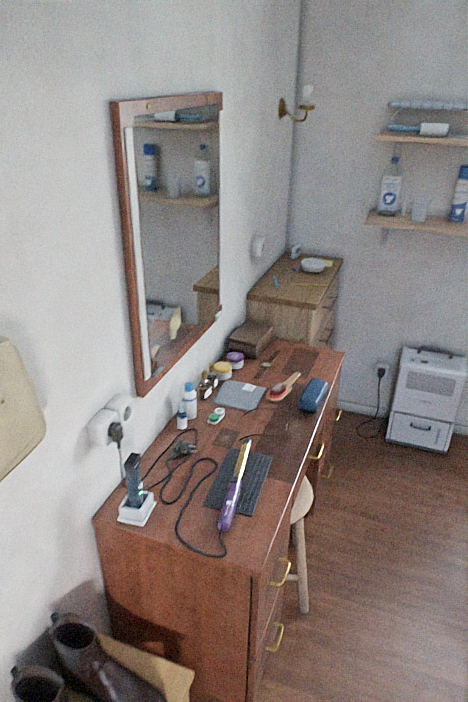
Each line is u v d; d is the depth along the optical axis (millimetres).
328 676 1678
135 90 1128
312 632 1811
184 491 1366
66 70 913
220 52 1502
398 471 2547
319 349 2064
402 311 2620
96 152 1039
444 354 2584
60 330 1035
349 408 2979
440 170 2269
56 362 1041
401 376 2533
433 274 2483
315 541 2164
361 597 1935
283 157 2327
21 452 804
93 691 1158
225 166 1699
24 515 1031
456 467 2578
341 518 2276
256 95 1853
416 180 2321
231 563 1171
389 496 2397
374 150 2325
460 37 2027
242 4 1588
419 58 2107
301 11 2174
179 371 1646
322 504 2348
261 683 1656
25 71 825
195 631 1355
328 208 2514
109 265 1159
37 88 856
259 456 1489
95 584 1367
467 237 2355
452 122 2170
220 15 1457
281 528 1349
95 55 980
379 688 1646
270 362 1962
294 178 2504
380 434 2804
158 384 1516
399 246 2479
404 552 2119
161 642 1441
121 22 1036
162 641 1436
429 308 2565
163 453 1496
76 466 1180
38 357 986
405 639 1791
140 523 1254
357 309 2698
